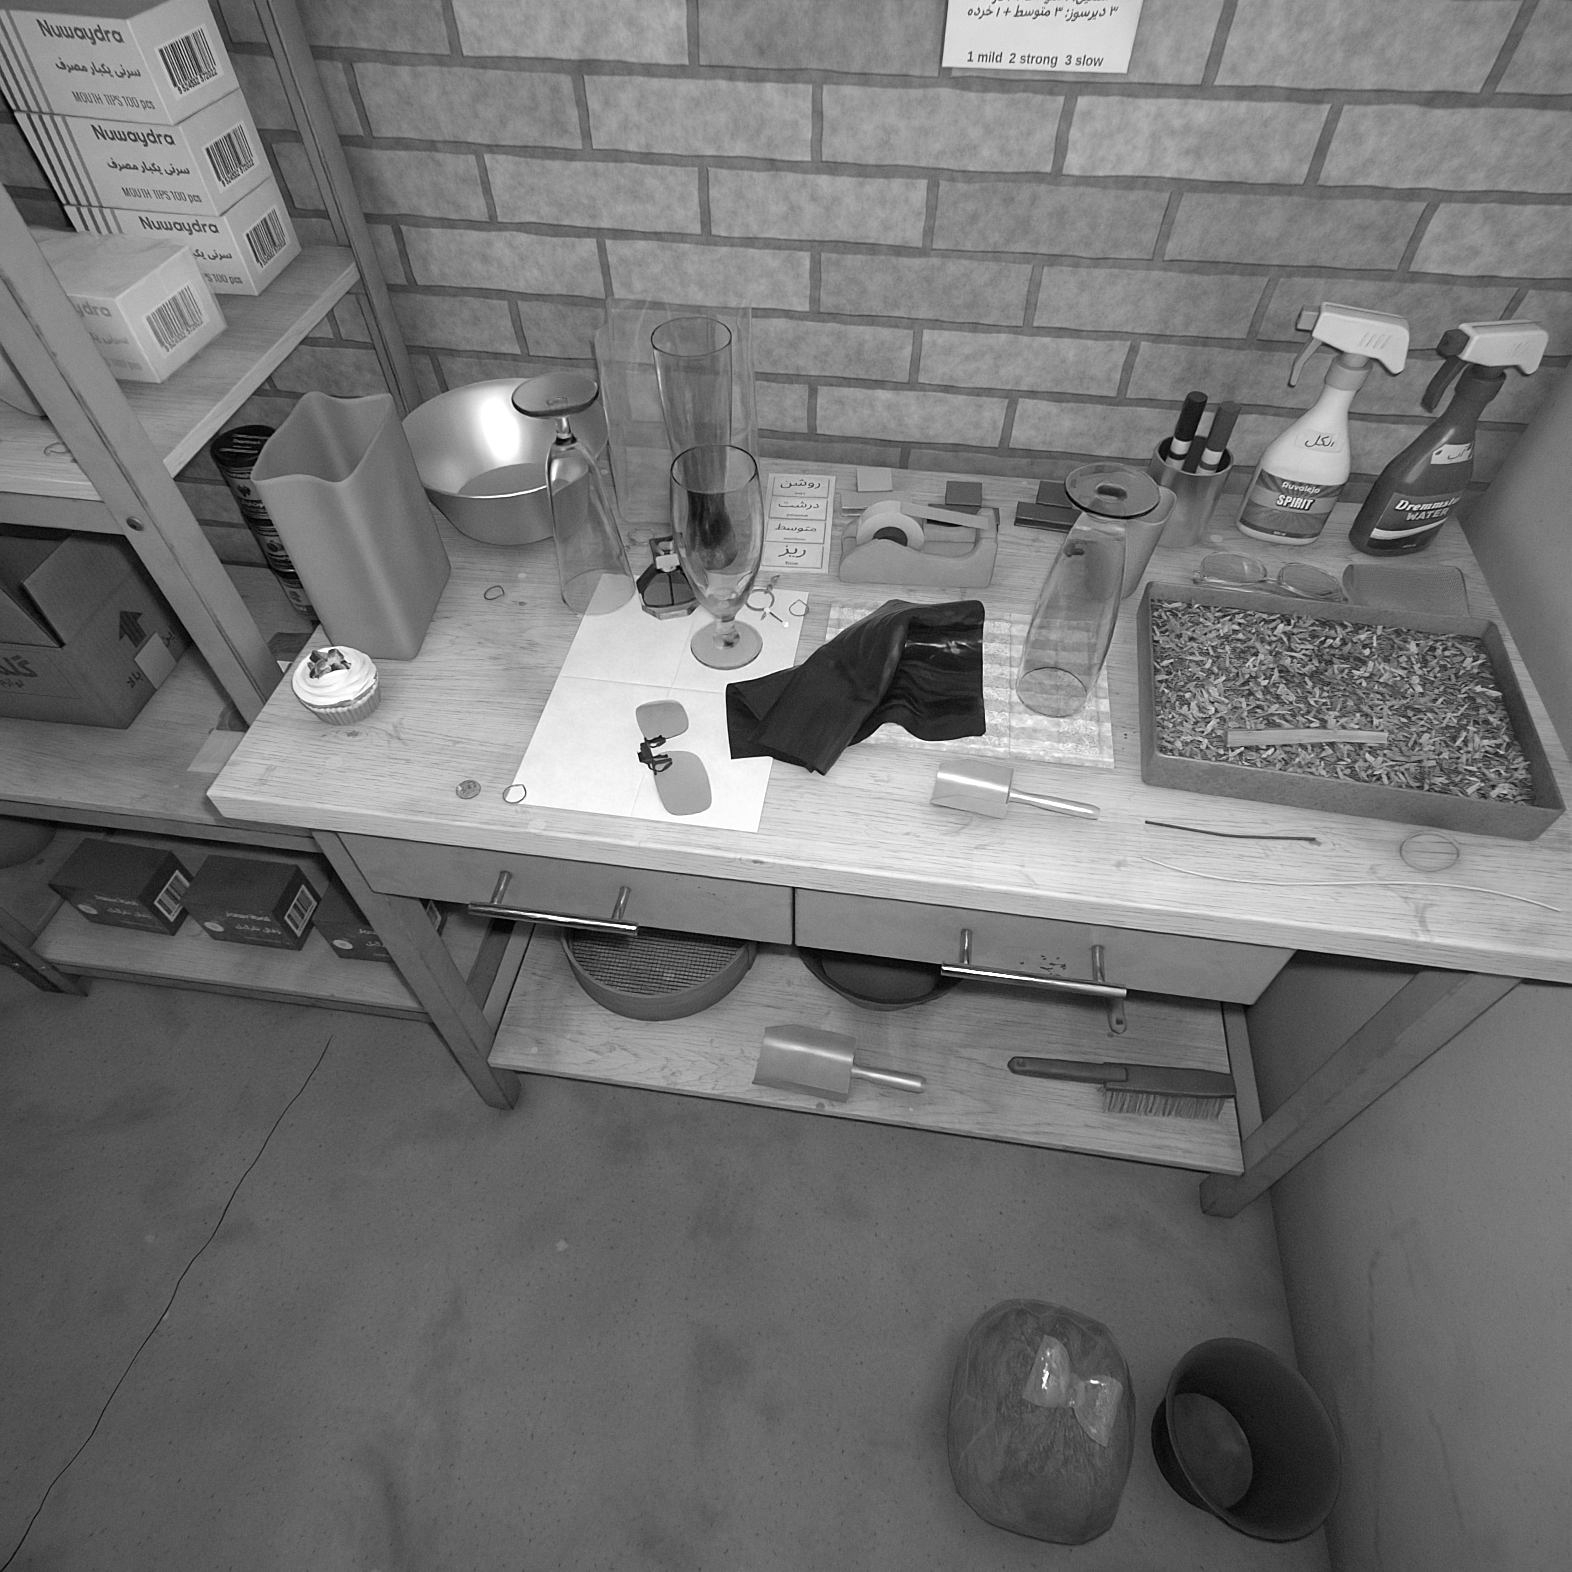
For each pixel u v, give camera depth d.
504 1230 1.347
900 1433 1.200
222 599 0.836
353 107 0.922
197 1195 1.380
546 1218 1.357
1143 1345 1.258
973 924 0.832
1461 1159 0.962
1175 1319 1.277
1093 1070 1.227
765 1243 1.335
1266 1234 1.341
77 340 0.670
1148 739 0.808
